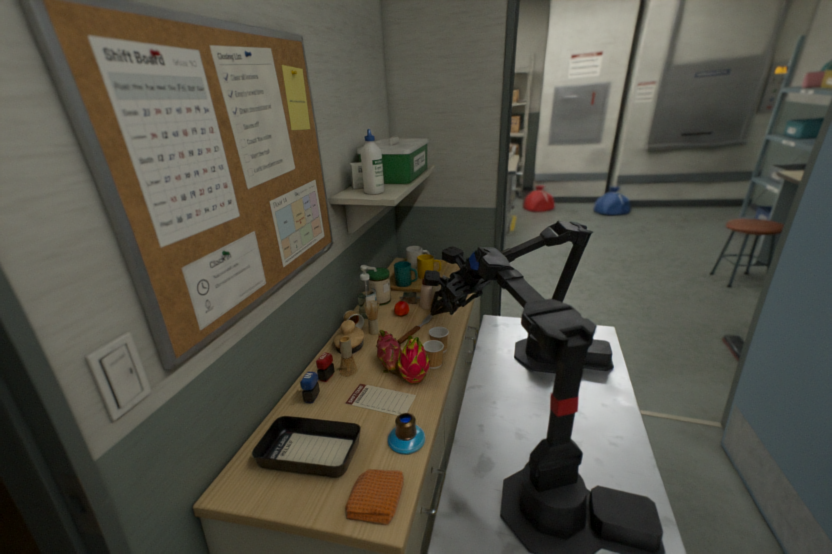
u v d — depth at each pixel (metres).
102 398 0.711
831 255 1.495
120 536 0.759
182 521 0.899
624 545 0.888
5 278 0.573
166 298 0.782
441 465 1.262
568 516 0.878
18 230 0.591
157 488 0.830
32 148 0.602
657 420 2.273
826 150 1.560
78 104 0.634
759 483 1.831
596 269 3.990
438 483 1.230
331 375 1.248
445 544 0.903
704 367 2.654
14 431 0.643
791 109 4.822
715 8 4.791
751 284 3.595
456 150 1.885
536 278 3.871
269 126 1.037
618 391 1.298
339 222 1.473
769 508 1.770
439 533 0.923
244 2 0.975
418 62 1.786
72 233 0.650
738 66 4.903
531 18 5.980
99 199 0.683
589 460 1.077
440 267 1.838
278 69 1.065
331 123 1.379
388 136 1.910
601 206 5.448
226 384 0.978
